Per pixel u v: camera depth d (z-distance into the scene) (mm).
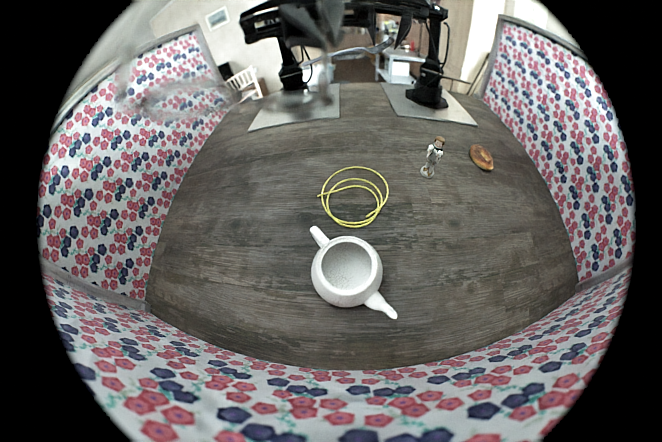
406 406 116
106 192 220
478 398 84
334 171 472
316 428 88
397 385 176
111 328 95
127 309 226
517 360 114
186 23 778
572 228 255
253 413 95
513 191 388
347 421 101
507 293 270
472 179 421
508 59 340
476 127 542
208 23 943
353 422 99
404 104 611
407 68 2056
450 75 1411
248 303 333
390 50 1663
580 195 207
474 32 710
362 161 480
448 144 494
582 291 153
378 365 257
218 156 590
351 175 460
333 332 296
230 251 394
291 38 109
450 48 1162
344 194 434
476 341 241
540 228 318
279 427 82
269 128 624
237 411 90
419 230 371
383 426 87
